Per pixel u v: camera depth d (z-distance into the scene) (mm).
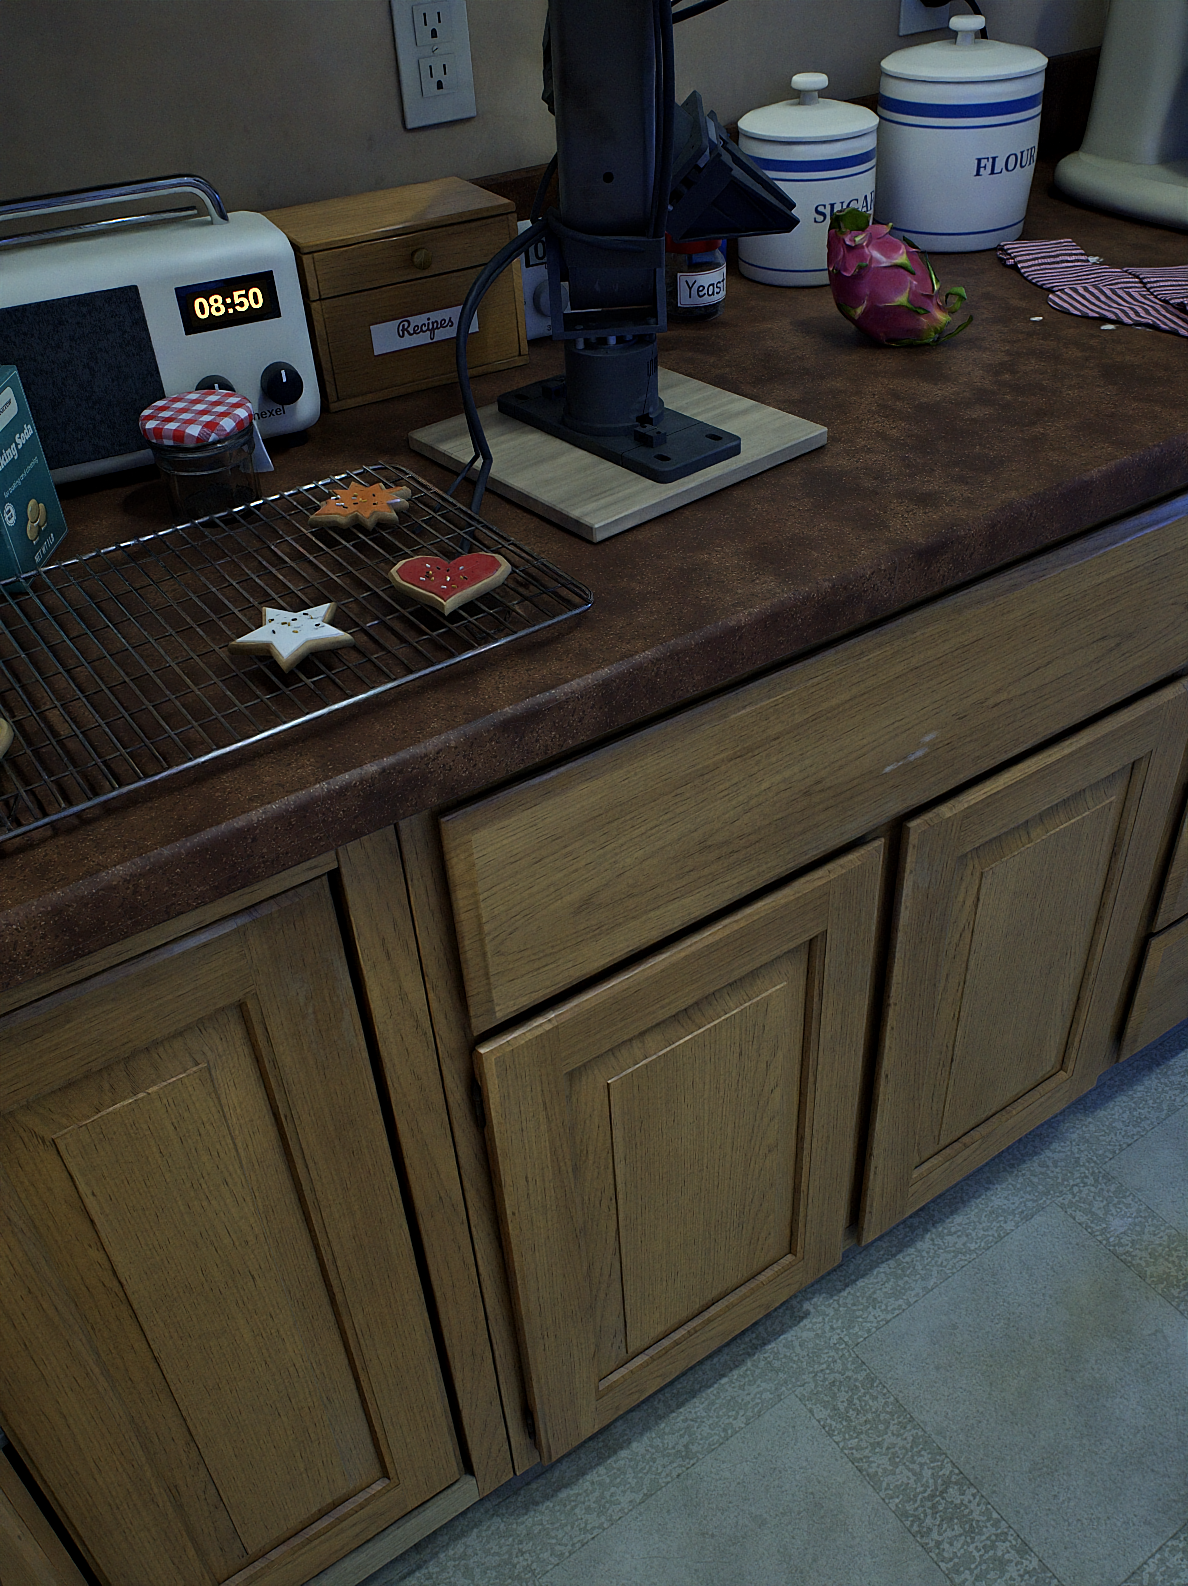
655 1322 1156
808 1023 1065
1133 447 923
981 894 1113
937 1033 1208
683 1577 1214
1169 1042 1678
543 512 876
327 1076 811
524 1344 1057
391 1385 1015
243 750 687
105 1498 888
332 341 1018
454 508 866
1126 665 1062
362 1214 895
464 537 829
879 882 1017
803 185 1175
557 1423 1142
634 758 793
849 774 922
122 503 934
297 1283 902
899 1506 1253
